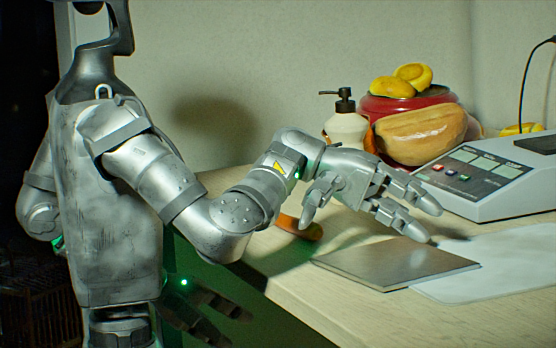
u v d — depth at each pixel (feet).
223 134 8.604
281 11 8.594
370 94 8.087
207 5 8.416
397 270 6.172
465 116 7.551
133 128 6.116
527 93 8.587
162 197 6.029
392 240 6.612
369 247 6.527
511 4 8.605
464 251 6.460
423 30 8.969
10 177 21.795
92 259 6.494
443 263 6.227
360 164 6.371
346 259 6.372
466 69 9.133
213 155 8.605
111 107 6.252
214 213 5.979
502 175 7.025
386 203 6.515
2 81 30.505
